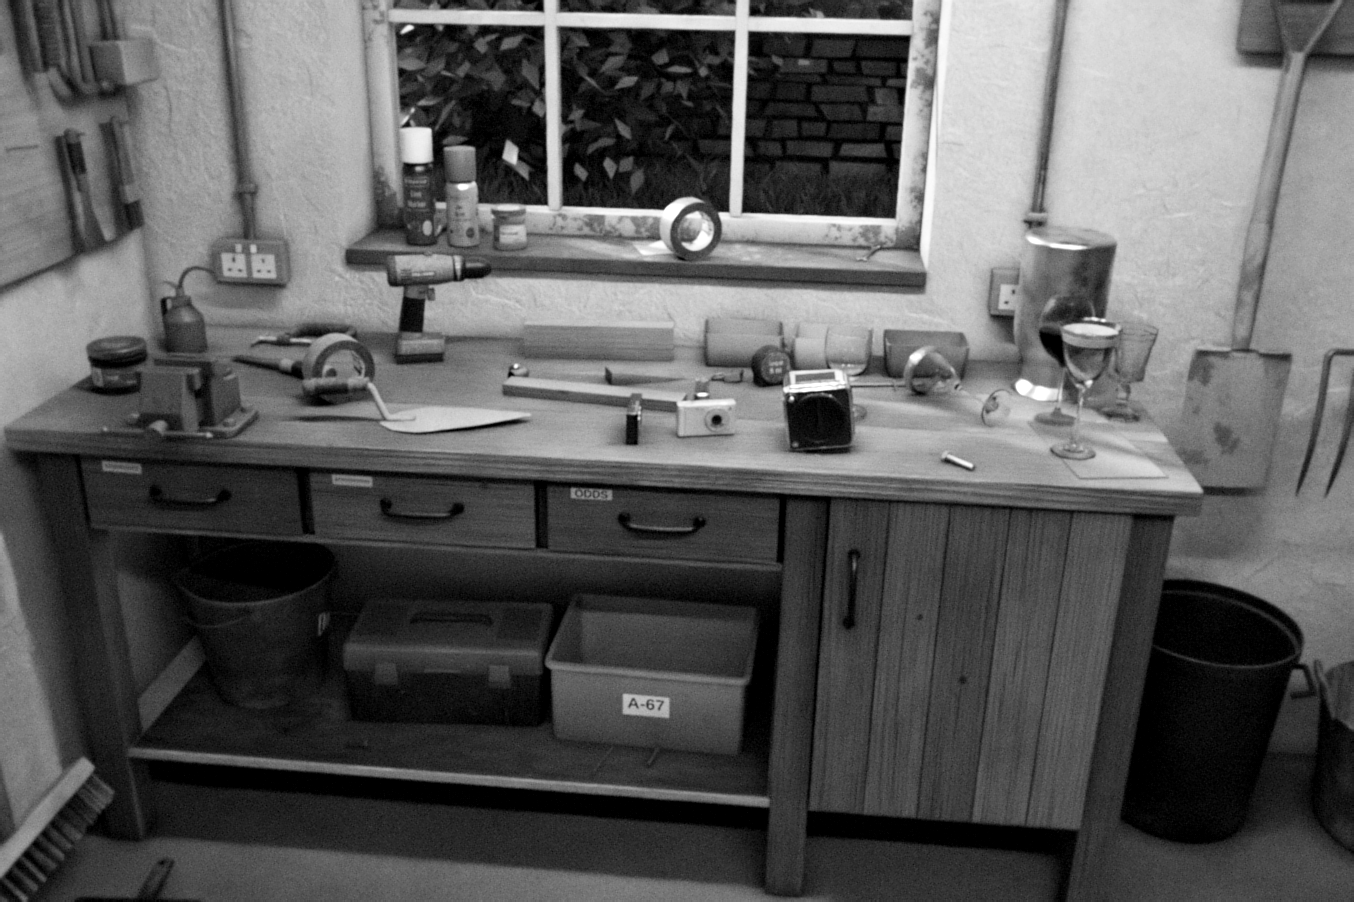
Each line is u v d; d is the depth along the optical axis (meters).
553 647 2.496
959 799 2.280
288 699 2.601
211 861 2.489
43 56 2.175
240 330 2.715
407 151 2.605
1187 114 2.395
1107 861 2.322
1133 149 2.428
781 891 2.422
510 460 2.097
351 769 2.423
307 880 2.445
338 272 2.684
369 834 2.573
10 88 2.165
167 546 2.885
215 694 2.643
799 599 2.183
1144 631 2.140
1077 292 2.290
